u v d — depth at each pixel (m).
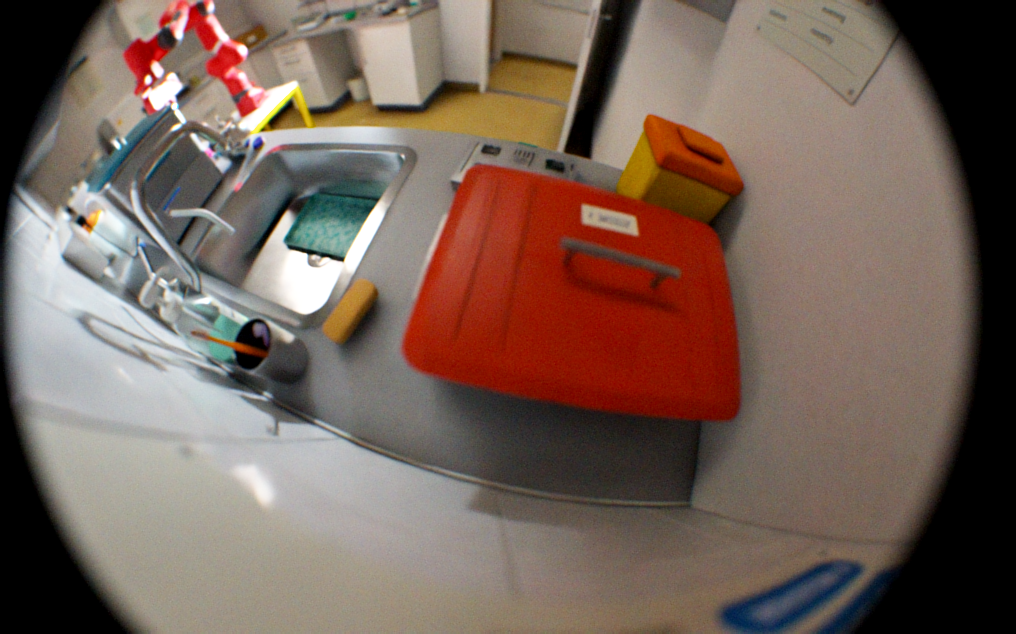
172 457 0.063
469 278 0.260
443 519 0.159
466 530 0.149
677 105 0.544
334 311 0.340
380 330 0.368
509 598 0.075
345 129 0.567
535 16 2.175
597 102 1.836
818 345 0.161
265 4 1.246
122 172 0.208
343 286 0.390
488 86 2.345
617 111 1.187
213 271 0.470
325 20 1.405
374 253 0.417
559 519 0.207
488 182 0.315
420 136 0.546
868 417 0.081
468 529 0.152
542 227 0.290
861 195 0.106
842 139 0.115
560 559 0.124
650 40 0.716
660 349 0.239
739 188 0.295
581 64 1.170
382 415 0.322
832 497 0.086
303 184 0.664
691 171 0.305
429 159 0.511
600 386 0.225
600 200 0.312
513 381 0.228
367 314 0.376
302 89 1.853
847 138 0.108
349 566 0.069
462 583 0.085
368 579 0.066
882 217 0.083
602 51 1.625
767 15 0.156
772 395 0.211
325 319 0.368
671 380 0.227
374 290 0.357
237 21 1.249
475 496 0.238
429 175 0.491
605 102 1.521
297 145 0.545
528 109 2.159
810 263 0.185
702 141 0.299
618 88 1.202
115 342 0.106
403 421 0.321
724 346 0.242
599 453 0.311
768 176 0.254
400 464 0.281
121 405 0.060
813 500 0.105
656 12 0.625
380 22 1.289
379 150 0.522
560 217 0.297
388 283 0.397
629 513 0.242
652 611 0.060
